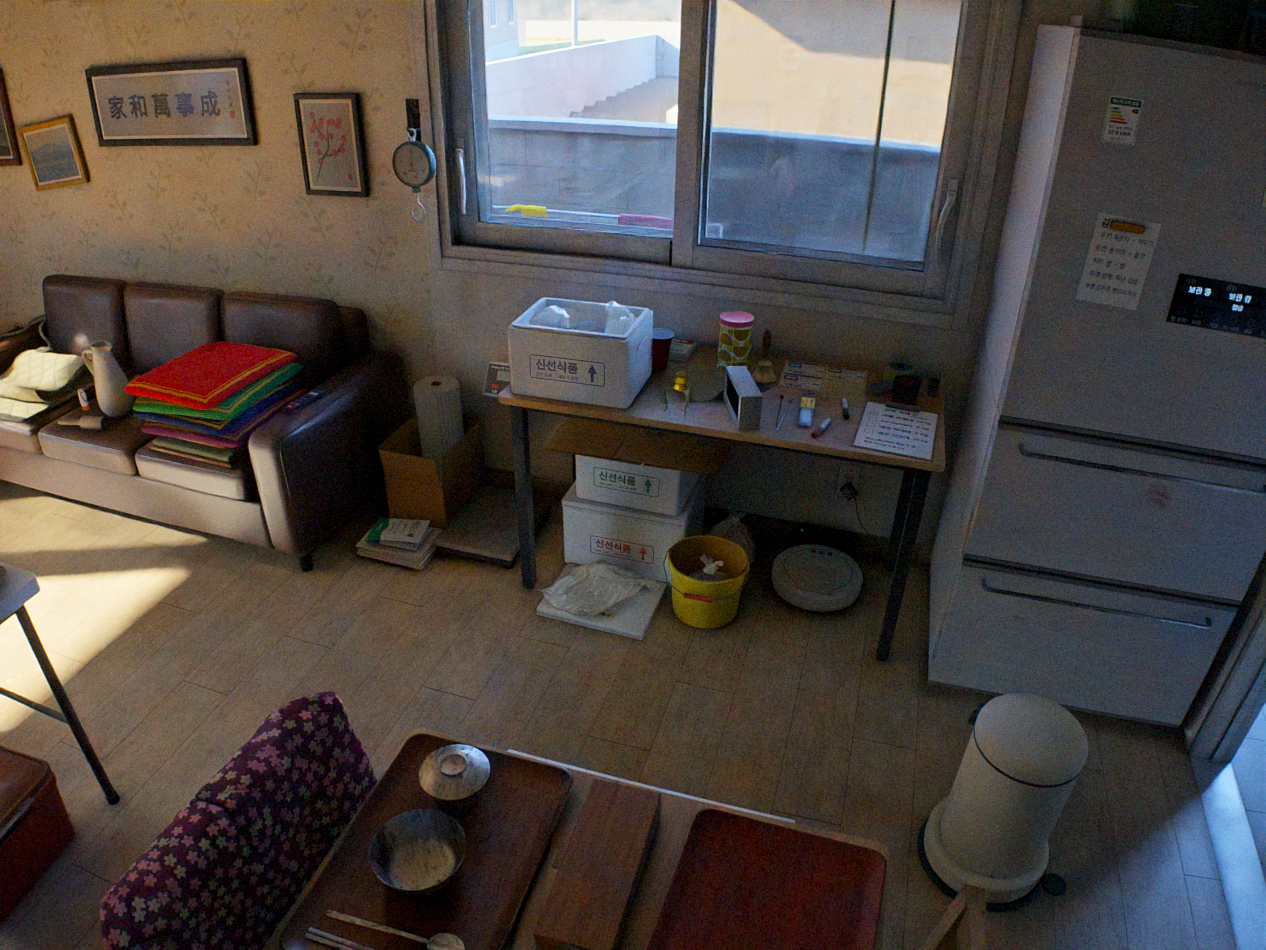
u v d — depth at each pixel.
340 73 2.784
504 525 3.099
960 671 2.404
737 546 2.795
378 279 3.155
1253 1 1.823
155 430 2.744
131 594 2.797
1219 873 1.911
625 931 1.095
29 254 3.644
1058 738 1.710
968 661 2.379
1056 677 2.318
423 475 3.051
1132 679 2.247
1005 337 2.085
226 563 2.975
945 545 2.644
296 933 1.053
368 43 2.703
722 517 3.224
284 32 2.761
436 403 3.087
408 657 2.592
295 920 1.062
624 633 2.699
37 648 1.758
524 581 2.887
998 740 1.730
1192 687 2.202
